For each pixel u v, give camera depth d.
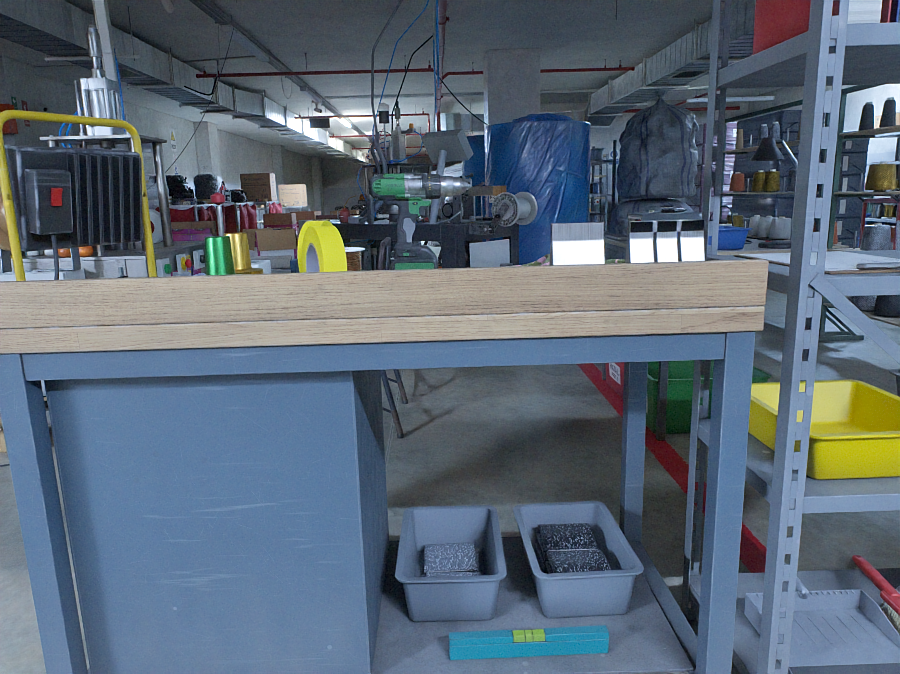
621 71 9.888
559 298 1.025
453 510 1.632
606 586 1.358
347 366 1.050
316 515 1.150
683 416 2.781
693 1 6.261
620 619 1.371
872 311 3.998
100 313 1.018
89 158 1.142
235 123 15.228
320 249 1.036
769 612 1.156
